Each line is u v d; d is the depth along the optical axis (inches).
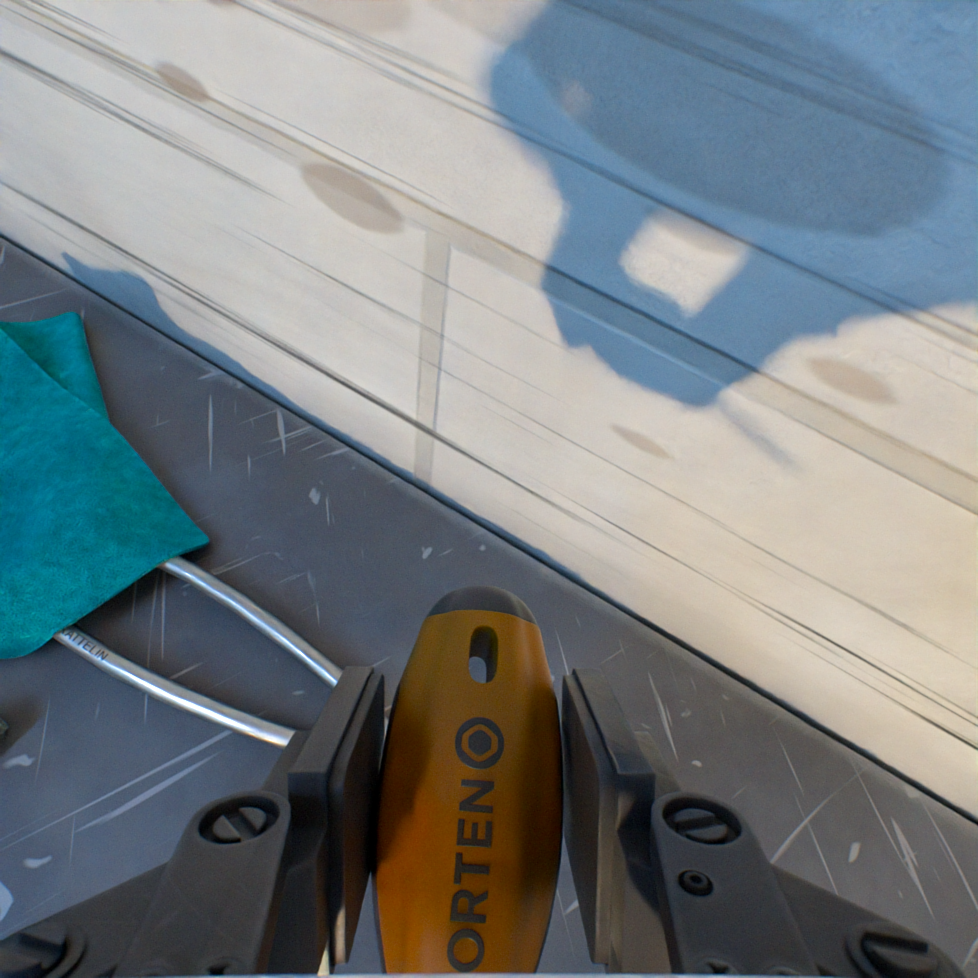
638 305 7.04
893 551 7.58
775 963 2.19
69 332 13.25
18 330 13.13
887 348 5.92
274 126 8.06
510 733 4.11
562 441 9.44
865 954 2.48
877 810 10.45
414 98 6.71
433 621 4.74
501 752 4.03
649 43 5.20
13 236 14.92
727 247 6.05
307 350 11.49
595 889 3.39
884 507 7.20
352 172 7.90
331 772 3.32
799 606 9.22
